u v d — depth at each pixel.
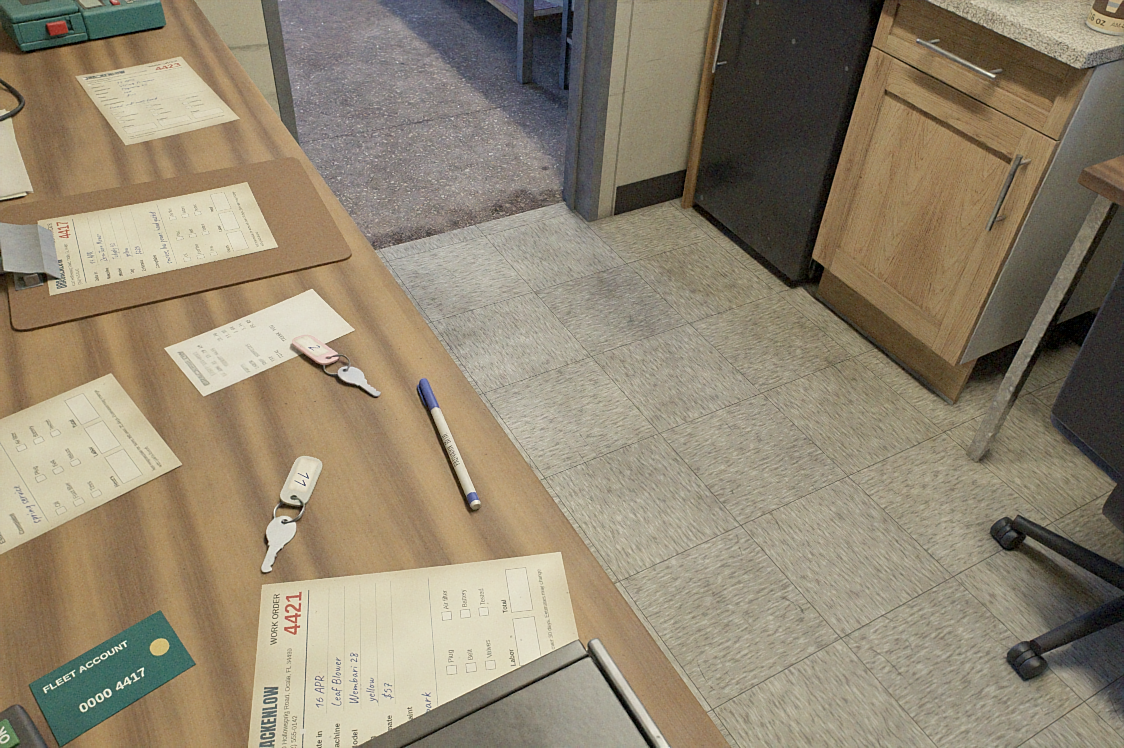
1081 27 1.699
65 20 1.330
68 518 0.688
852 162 2.208
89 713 0.577
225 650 0.614
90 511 0.695
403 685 0.601
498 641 0.629
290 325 0.870
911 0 1.931
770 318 2.474
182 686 0.594
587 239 2.717
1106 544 1.948
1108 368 1.395
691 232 2.774
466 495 0.717
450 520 0.705
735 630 1.743
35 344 0.832
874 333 2.407
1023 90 1.782
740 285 2.581
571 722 0.472
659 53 2.535
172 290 0.896
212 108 1.187
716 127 2.626
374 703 0.591
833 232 2.335
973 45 1.846
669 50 2.546
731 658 1.698
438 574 0.667
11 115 1.133
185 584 0.651
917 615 1.790
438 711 0.473
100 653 0.607
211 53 1.312
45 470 0.722
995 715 1.641
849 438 2.146
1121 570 1.754
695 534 1.910
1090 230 1.701
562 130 3.226
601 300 2.497
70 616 0.628
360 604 0.645
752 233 2.627
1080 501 2.035
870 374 2.322
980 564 1.891
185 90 1.221
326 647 0.619
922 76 1.963
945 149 1.977
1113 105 1.767
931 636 1.756
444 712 0.473
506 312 2.436
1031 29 1.686
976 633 1.766
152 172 1.063
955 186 1.982
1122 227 2.118
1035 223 1.899
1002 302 2.045
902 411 2.225
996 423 2.022
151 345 0.839
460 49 3.700
